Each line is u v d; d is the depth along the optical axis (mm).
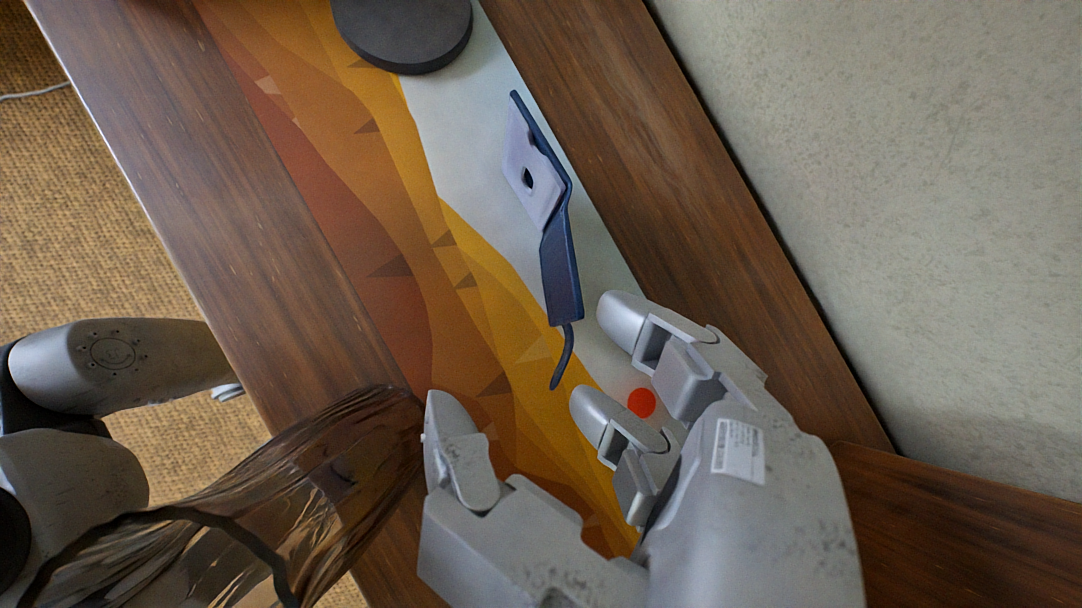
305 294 304
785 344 373
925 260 296
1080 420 262
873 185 302
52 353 351
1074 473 280
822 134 316
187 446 961
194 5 306
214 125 304
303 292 303
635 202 360
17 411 333
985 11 210
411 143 326
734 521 81
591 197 353
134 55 298
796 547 77
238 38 310
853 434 377
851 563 77
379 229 315
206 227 296
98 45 295
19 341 353
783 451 97
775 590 72
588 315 338
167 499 943
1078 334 242
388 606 293
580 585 87
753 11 316
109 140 290
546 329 331
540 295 333
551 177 244
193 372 456
